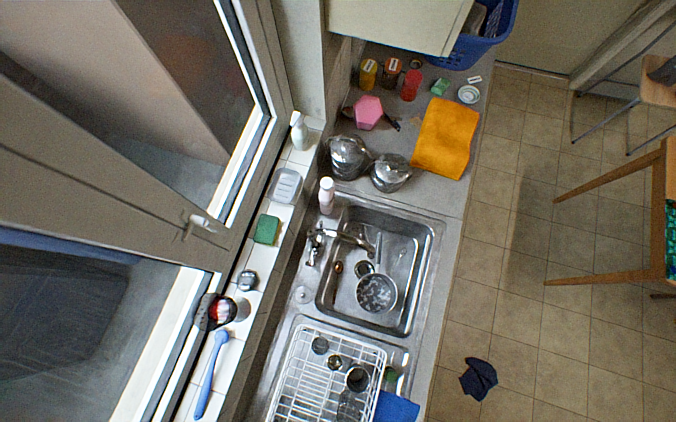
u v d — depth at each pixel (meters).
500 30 1.165
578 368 1.788
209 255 0.724
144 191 0.458
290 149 1.001
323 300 1.195
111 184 0.397
